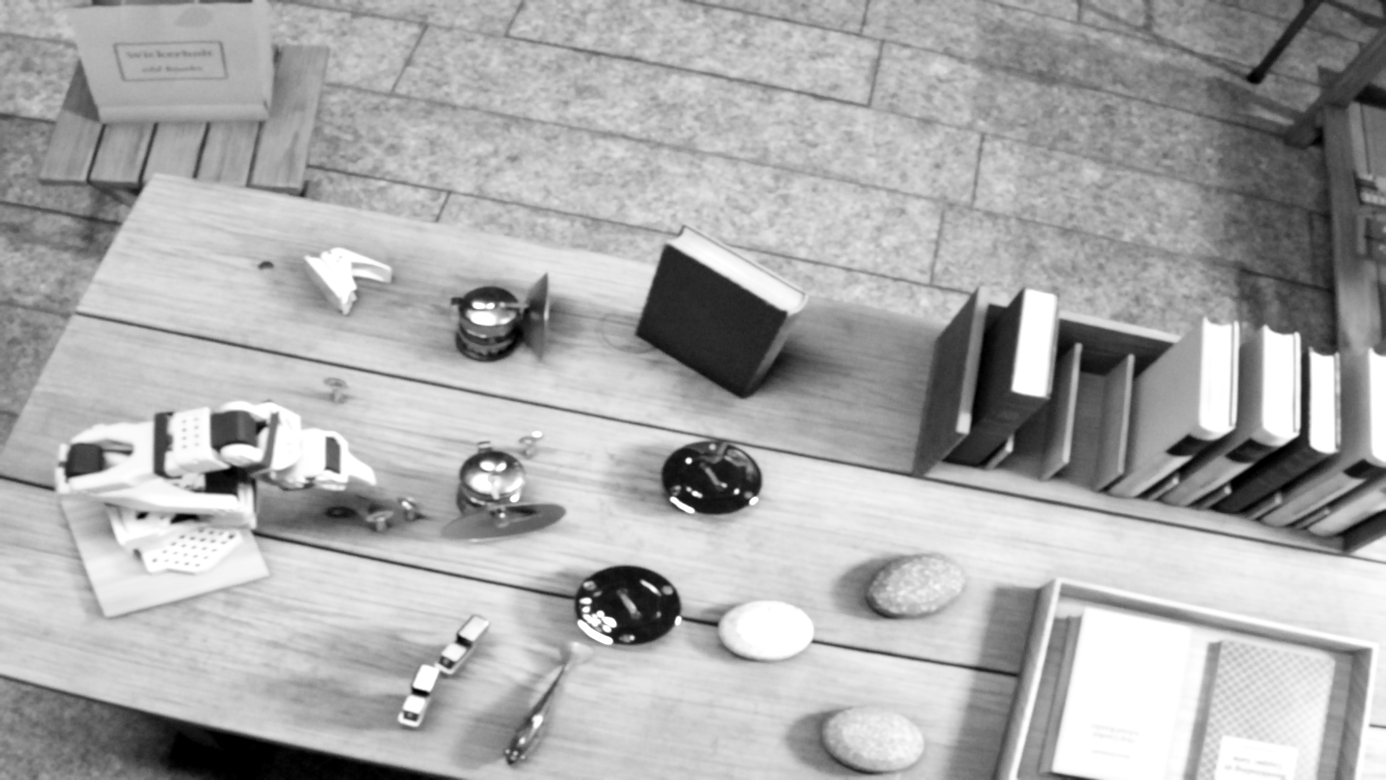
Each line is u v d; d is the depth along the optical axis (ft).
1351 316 7.625
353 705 3.951
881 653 4.278
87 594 3.999
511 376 4.568
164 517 3.888
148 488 3.660
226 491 3.765
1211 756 4.139
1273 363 4.112
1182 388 4.211
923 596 4.244
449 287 4.707
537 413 4.513
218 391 4.400
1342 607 4.532
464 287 4.715
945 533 4.486
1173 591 4.483
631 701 4.072
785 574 4.343
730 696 4.119
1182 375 4.242
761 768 4.016
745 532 4.398
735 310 4.193
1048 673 4.261
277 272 4.650
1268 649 4.354
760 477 4.381
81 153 5.940
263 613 4.054
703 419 4.581
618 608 4.092
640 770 3.967
